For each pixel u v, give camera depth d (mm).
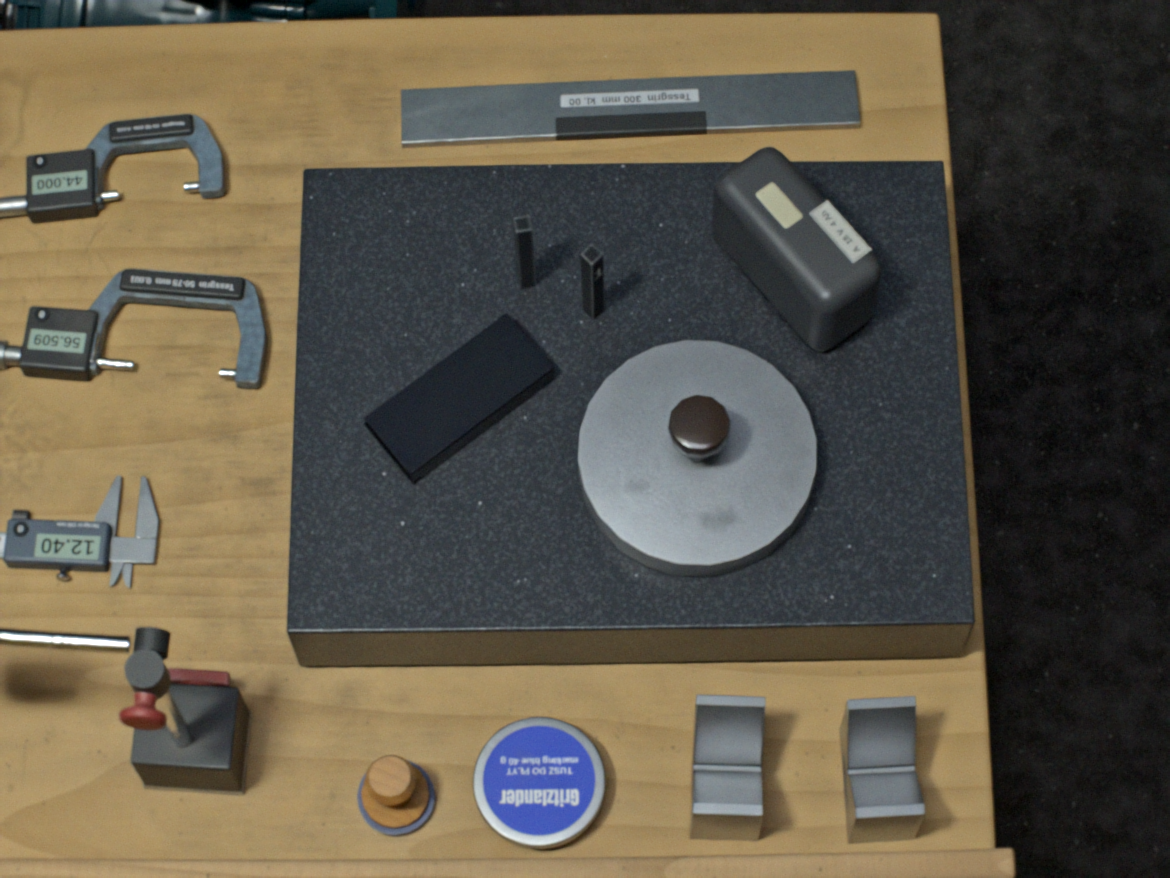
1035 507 2595
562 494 1564
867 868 1478
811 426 1554
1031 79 2776
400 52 1757
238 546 1627
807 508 1559
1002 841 2470
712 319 1605
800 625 1533
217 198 1718
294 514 1560
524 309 1609
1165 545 2579
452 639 1546
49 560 1609
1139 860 2461
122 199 1718
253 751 1579
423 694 1591
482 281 1616
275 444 1653
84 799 1568
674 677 1594
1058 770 2495
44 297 1692
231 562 1624
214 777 1535
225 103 1744
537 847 1538
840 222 1547
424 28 1764
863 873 1477
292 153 1729
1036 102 2765
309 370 1595
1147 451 2616
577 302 1610
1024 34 2797
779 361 1594
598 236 1627
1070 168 2736
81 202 1696
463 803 1566
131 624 1609
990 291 2683
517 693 1591
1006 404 2636
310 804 1566
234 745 1528
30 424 1659
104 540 1614
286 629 1535
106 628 1608
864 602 1537
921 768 1571
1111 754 2500
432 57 1756
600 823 1561
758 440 1551
